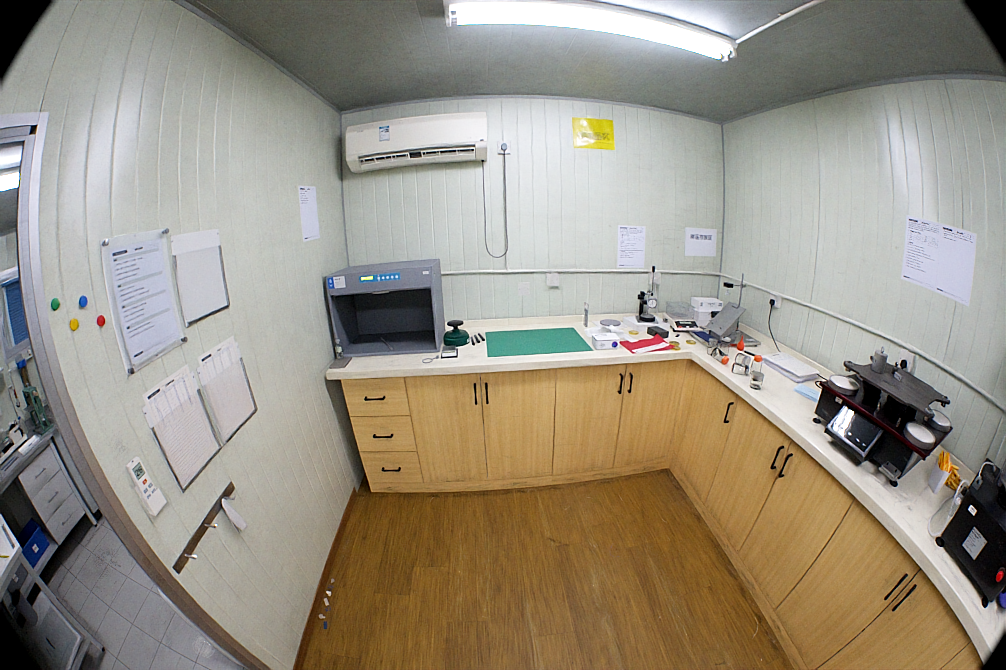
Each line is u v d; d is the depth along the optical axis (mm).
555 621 1290
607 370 1956
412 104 1930
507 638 1215
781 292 1823
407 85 1672
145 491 514
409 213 2190
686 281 2496
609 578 1495
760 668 807
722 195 2274
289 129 1306
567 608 1353
